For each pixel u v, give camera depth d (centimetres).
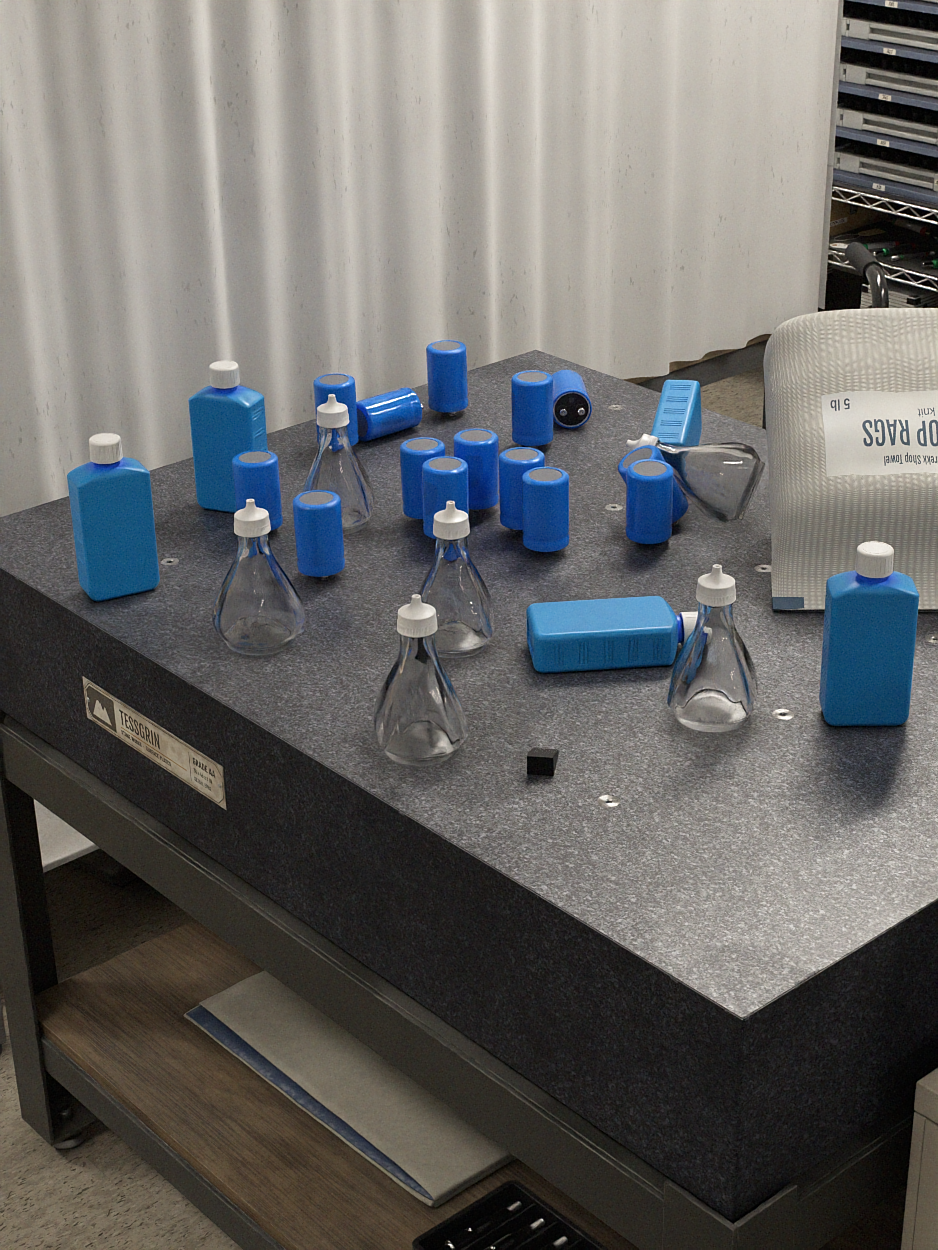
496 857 175.7
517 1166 238.2
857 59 480.0
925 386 218.5
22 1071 270.6
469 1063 186.5
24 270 249.3
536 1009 176.1
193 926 282.0
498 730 195.1
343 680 204.6
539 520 226.5
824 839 177.3
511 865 174.6
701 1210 165.5
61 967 311.5
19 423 256.1
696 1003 159.1
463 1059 187.1
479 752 191.5
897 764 188.2
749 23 318.4
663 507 227.9
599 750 191.4
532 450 233.2
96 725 223.8
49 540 235.9
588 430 263.2
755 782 185.8
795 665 205.6
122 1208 265.0
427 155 285.5
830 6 331.2
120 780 223.5
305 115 270.0
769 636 211.3
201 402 236.3
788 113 332.0
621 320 324.9
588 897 170.2
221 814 208.4
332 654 209.6
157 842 220.7
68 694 226.7
